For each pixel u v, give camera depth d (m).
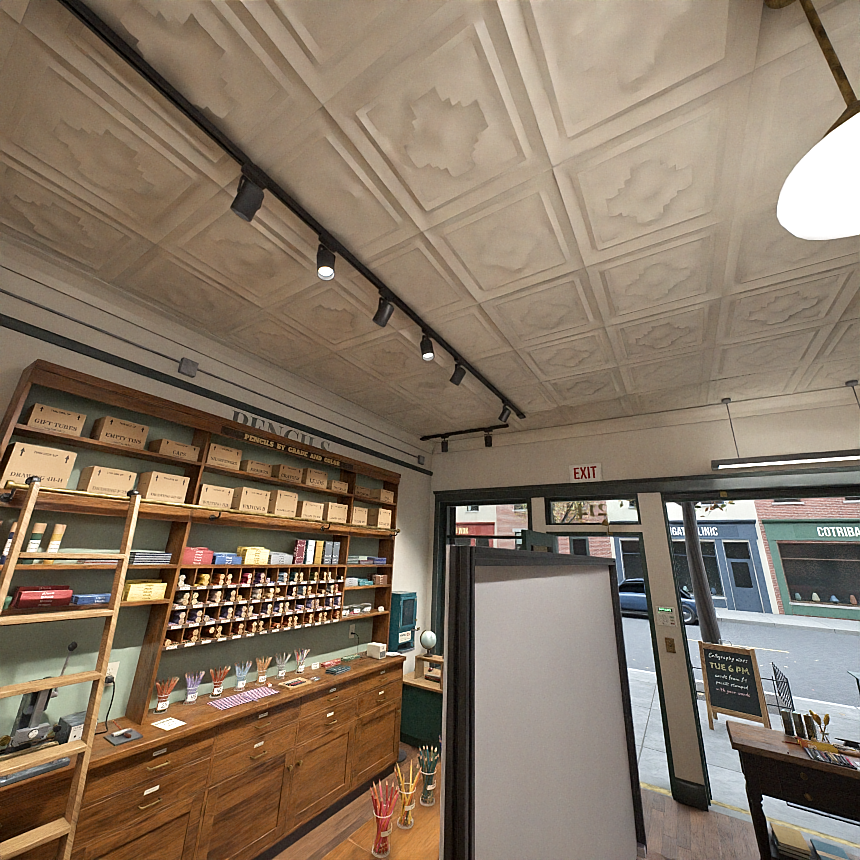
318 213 1.754
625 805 1.383
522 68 1.194
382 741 3.234
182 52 1.194
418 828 1.351
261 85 1.273
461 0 1.059
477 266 2.039
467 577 0.559
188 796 1.997
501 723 0.651
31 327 2.027
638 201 1.630
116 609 1.799
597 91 1.259
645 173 1.516
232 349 2.927
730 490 3.526
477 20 1.097
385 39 1.146
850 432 3.158
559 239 1.836
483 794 0.571
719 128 1.341
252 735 2.318
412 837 1.307
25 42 1.186
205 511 2.452
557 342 2.711
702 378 3.159
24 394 1.823
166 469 2.476
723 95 1.255
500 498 4.622
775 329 2.469
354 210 1.725
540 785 0.756
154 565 2.175
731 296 2.187
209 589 2.562
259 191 1.476
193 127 1.416
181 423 2.392
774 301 2.203
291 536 3.205
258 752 2.335
